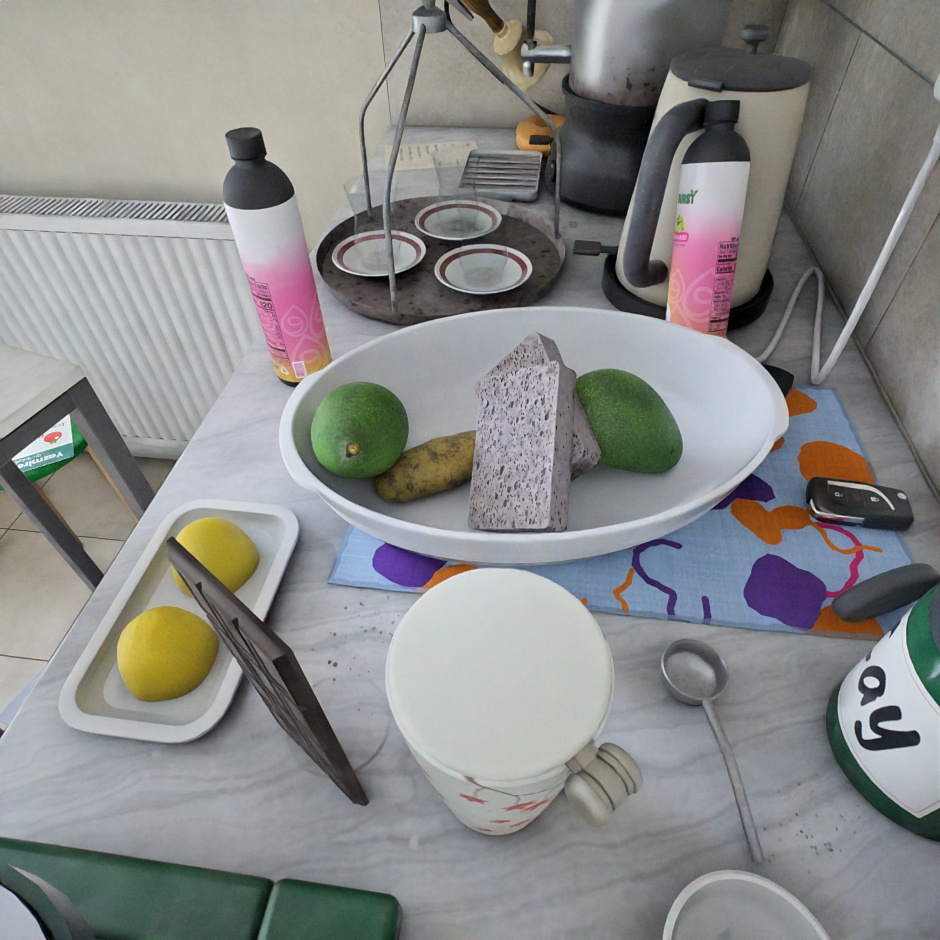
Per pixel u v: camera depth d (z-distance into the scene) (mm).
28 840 302
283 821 321
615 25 676
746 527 445
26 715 362
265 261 475
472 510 424
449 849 311
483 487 420
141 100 1085
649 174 494
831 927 287
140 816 324
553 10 916
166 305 1253
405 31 959
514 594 253
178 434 1528
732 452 466
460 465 440
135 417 1506
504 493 406
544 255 727
